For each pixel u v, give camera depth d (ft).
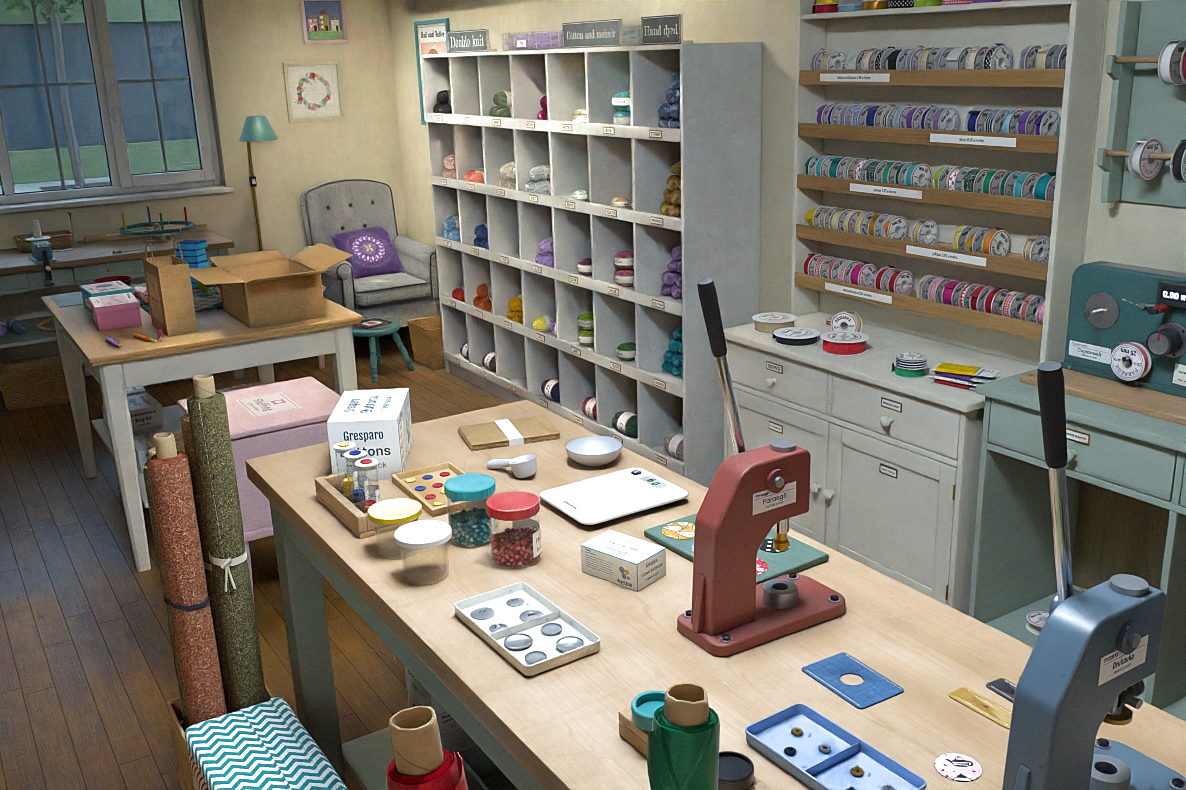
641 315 14.301
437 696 5.281
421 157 21.966
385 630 5.779
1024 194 10.029
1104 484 8.619
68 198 19.934
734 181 13.307
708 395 13.880
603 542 5.528
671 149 13.946
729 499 4.657
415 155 22.195
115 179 20.280
